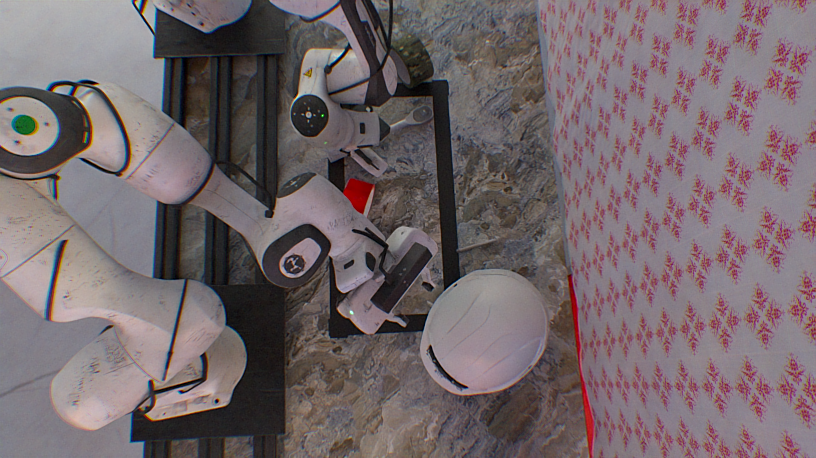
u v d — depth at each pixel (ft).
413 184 4.307
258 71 4.363
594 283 3.741
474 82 4.518
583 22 3.681
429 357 3.722
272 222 3.043
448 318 3.613
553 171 4.351
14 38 7.133
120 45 7.134
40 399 6.119
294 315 4.060
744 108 2.119
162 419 3.734
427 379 3.970
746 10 2.103
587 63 3.725
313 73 3.401
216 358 3.346
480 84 4.514
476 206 4.275
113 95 2.576
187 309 2.662
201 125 4.392
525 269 4.167
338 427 3.885
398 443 3.867
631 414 3.262
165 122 2.691
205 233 4.059
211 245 4.035
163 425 3.725
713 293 2.385
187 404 3.730
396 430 3.887
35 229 2.397
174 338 2.629
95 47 7.122
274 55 4.398
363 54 3.214
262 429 3.730
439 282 4.133
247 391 3.785
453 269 4.157
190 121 4.398
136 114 2.602
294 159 4.339
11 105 2.206
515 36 4.621
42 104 2.267
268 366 3.825
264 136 4.262
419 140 4.393
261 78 4.349
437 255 4.181
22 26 7.174
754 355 2.112
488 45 4.598
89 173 6.730
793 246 1.909
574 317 6.424
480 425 3.904
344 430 3.881
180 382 3.029
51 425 6.058
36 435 6.032
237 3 4.344
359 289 3.256
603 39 3.446
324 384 3.951
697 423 2.555
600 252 3.592
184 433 3.716
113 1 7.281
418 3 4.679
